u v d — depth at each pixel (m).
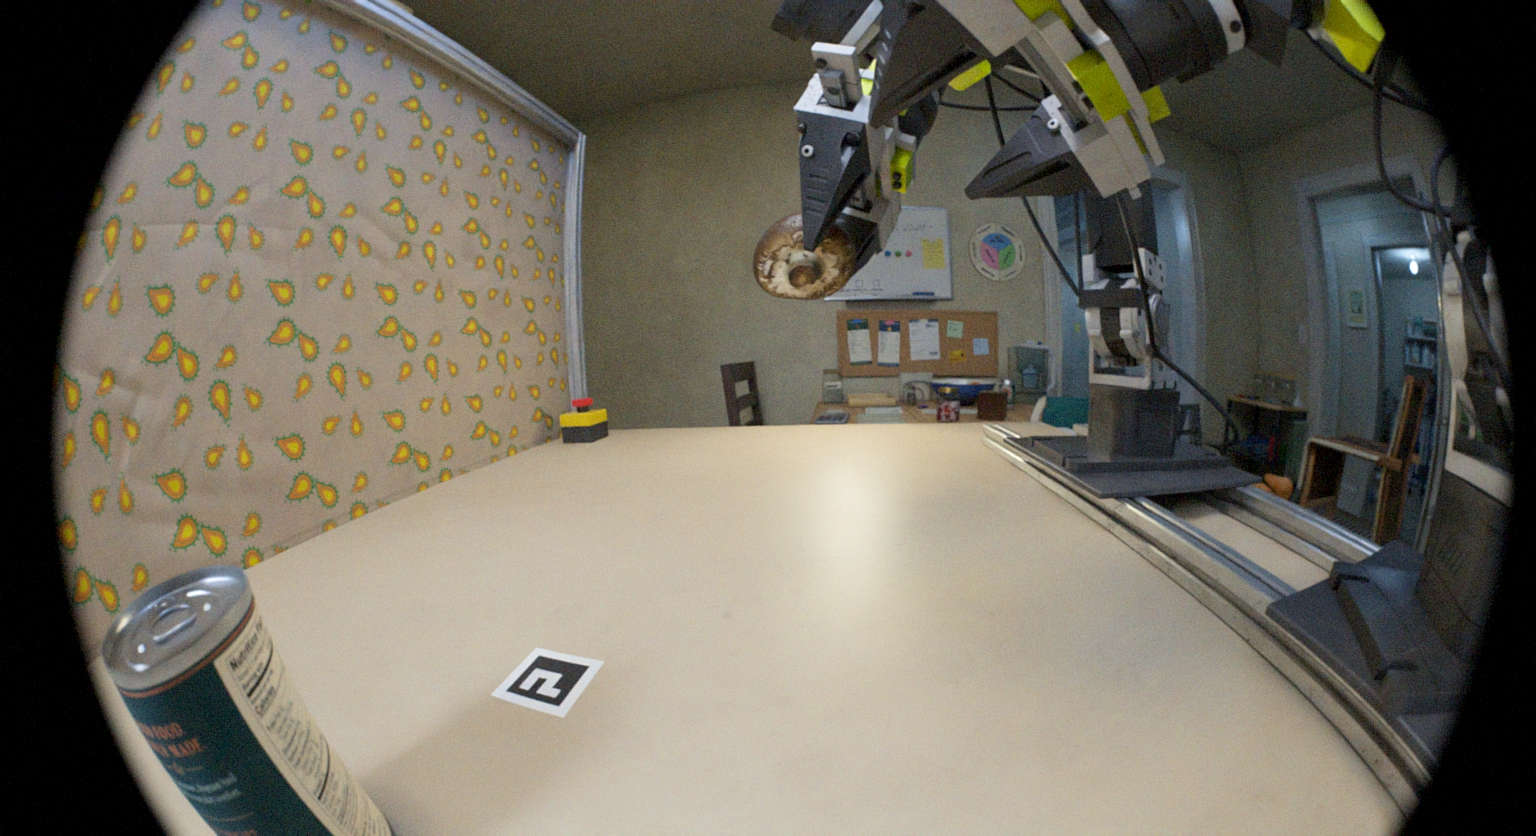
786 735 0.152
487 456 0.631
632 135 1.973
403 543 0.316
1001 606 0.229
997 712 0.150
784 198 1.972
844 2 0.199
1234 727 0.093
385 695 0.137
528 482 0.525
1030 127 0.161
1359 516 1.294
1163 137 1.575
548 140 0.705
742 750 0.144
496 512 0.410
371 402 0.398
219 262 0.151
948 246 1.916
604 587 0.271
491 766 0.118
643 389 2.243
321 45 0.159
